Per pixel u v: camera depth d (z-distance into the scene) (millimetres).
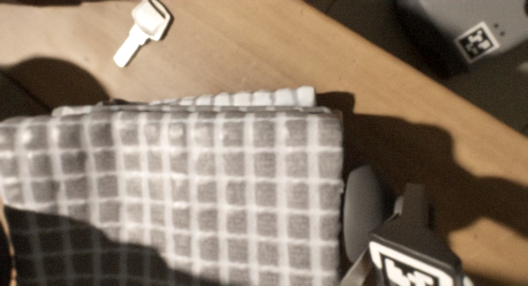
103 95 178
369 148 141
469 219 134
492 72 669
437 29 557
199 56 158
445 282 56
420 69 707
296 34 143
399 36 709
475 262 136
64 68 183
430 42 615
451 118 130
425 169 136
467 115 128
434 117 132
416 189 87
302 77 145
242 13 148
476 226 133
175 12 158
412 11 606
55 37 182
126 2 165
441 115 131
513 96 664
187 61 160
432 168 135
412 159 137
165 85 166
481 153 129
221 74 156
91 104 181
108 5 168
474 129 128
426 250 59
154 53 165
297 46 143
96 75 177
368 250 73
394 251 64
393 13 705
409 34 702
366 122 140
